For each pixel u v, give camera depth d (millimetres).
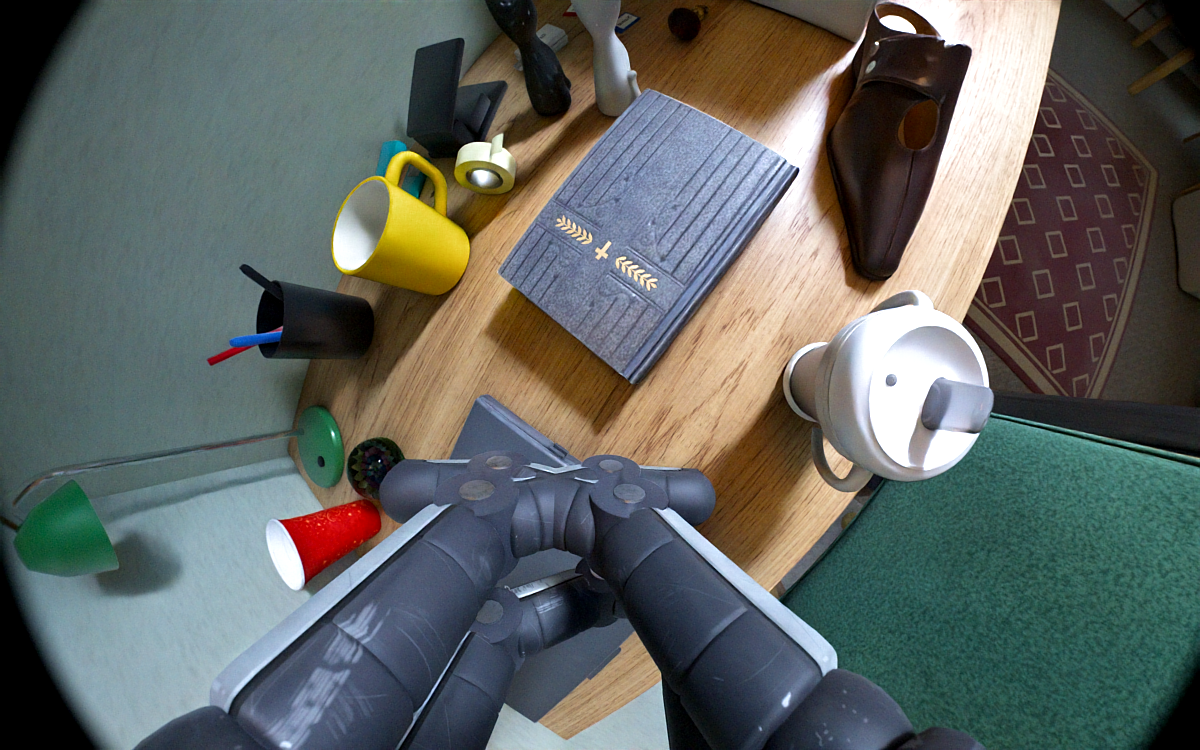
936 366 98
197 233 148
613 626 207
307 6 121
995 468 197
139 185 95
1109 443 114
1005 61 150
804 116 202
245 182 165
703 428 220
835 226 199
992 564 156
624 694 231
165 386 165
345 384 302
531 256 205
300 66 147
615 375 234
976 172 168
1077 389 616
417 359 275
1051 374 650
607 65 185
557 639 60
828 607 276
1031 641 99
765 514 210
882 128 146
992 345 716
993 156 163
